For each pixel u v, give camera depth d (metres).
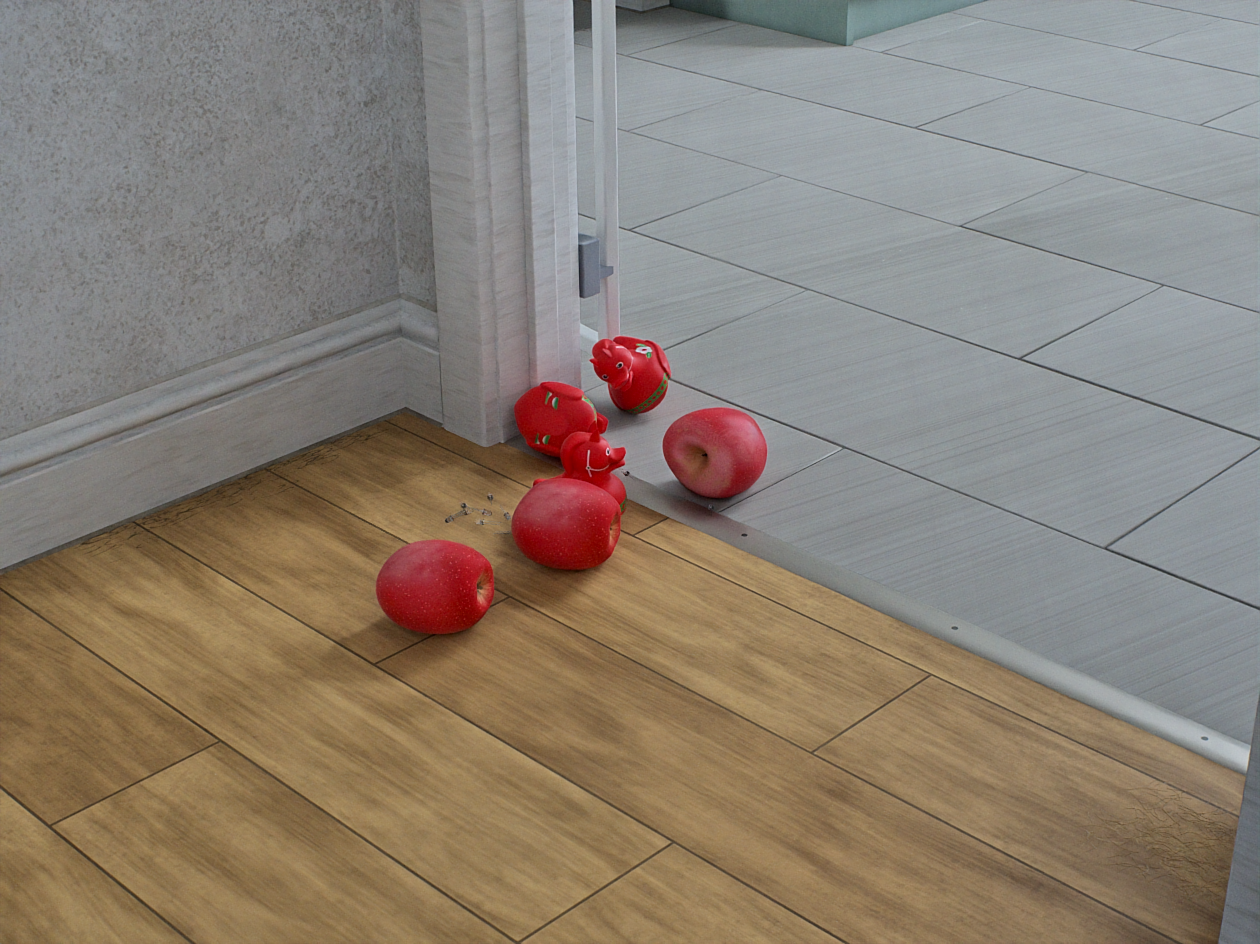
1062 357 2.172
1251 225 2.545
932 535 1.814
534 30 1.833
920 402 2.073
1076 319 2.270
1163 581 1.734
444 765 1.500
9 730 1.547
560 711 1.564
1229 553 1.777
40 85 1.667
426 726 1.547
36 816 1.447
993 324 2.259
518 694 1.586
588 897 1.359
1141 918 1.331
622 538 1.815
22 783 1.484
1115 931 1.319
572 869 1.386
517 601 1.716
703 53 3.321
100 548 1.809
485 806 1.453
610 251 2.029
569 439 1.806
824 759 1.501
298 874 1.384
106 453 1.813
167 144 1.776
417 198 1.962
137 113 1.744
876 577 1.747
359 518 1.856
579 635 1.665
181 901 1.359
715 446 1.852
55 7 1.654
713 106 3.043
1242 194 2.654
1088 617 1.682
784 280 2.388
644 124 2.963
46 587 1.747
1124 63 3.244
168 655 1.644
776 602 1.710
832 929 1.326
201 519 1.858
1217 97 3.066
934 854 1.396
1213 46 3.335
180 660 1.637
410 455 1.974
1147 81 3.148
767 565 1.768
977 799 1.453
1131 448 1.972
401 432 2.021
